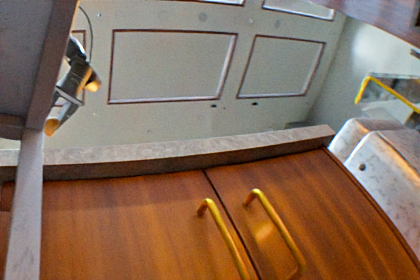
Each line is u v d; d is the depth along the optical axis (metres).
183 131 4.638
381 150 0.357
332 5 2.477
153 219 0.328
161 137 4.713
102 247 0.300
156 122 4.508
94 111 4.367
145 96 4.383
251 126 4.604
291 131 0.408
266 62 3.939
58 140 4.729
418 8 1.026
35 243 0.218
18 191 0.266
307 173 0.344
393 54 2.098
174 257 0.275
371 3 1.759
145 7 3.371
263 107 4.329
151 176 0.398
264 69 4.023
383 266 0.149
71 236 0.318
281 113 4.421
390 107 2.239
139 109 4.345
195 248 0.280
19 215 0.241
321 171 0.339
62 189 0.390
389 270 0.138
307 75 4.050
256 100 4.235
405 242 0.150
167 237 0.301
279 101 4.245
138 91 4.327
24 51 0.330
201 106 4.312
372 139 0.393
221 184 0.364
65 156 0.409
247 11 3.295
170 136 4.703
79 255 0.293
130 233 0.314
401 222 0.243
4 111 0.383
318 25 3.273
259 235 0.273
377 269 0.152
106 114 4.402
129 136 4.687
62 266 0.281
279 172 0.362
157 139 4.740
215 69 4.060
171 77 4.167
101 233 0.318
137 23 3.507
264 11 3.264
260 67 4.003
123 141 4.755
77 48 0.722
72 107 0.686
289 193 0.319
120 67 4.076
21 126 0.367
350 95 3.201
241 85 4.039
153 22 3.490
